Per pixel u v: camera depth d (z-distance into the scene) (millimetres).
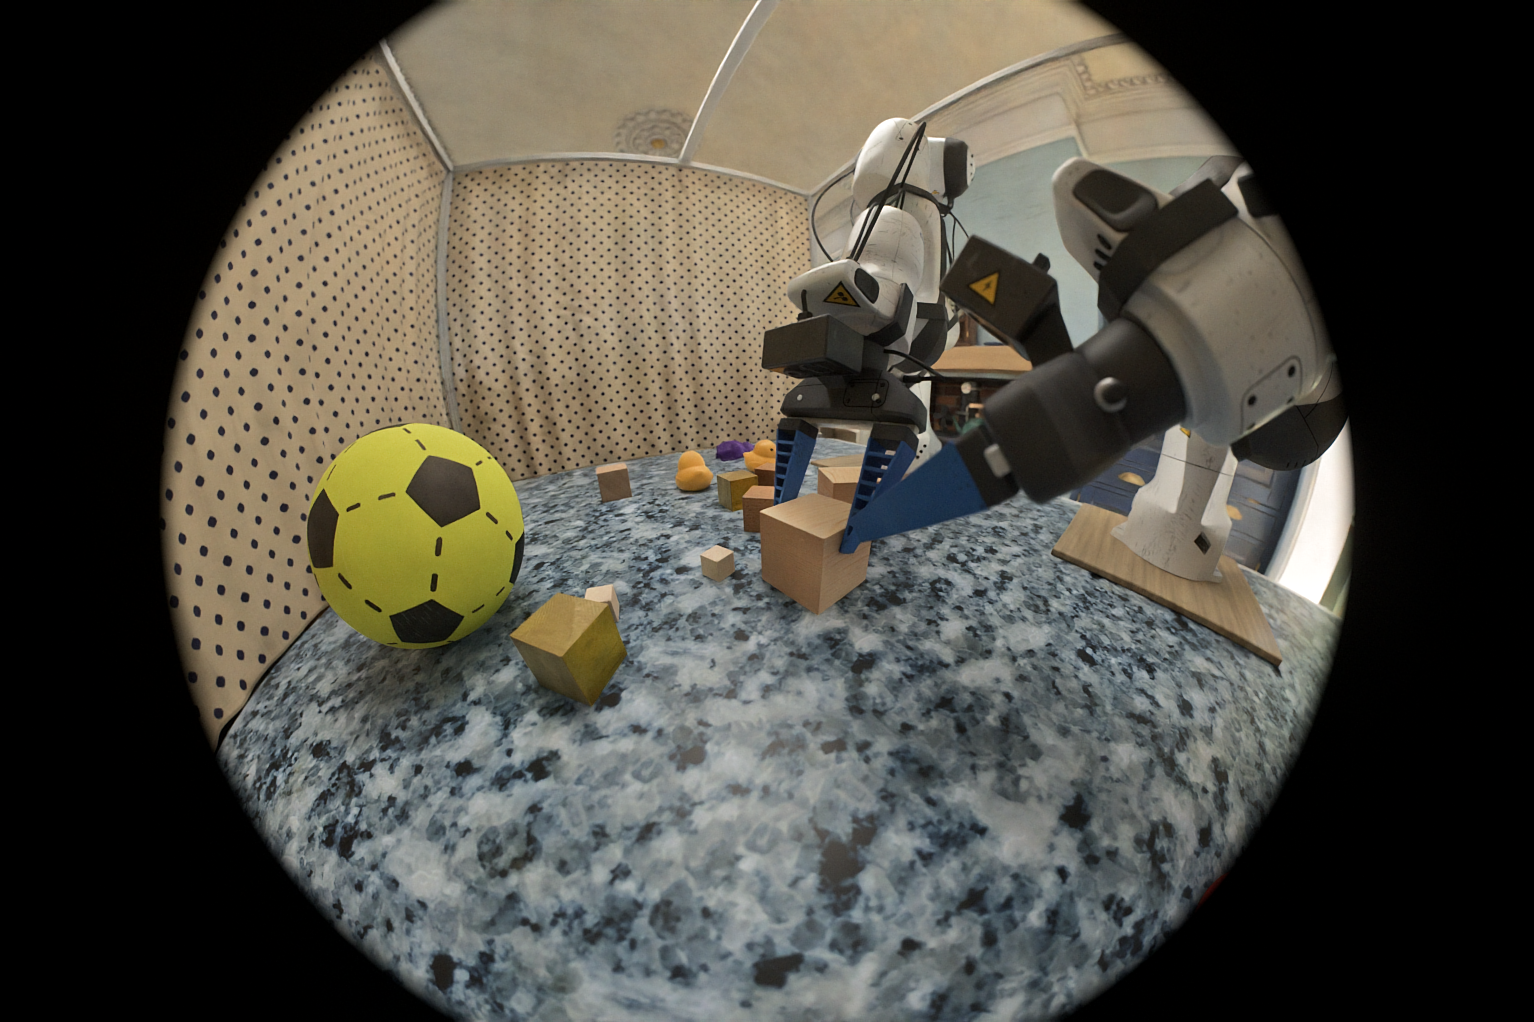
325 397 189
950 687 156
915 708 148
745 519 390
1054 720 111
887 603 245
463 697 138
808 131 1077
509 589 211
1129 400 61
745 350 972
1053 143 459
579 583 286
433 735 104
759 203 796
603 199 598
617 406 857
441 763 90
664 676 183
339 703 84
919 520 134
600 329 749
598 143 991
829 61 547
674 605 257
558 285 653
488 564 173
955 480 108
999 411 76
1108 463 60
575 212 577
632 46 398
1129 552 235
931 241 272
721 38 428
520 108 533
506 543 194
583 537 392
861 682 172
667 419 948
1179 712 65
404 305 356
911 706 149
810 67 597
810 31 384
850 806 101
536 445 773
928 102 681
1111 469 780
